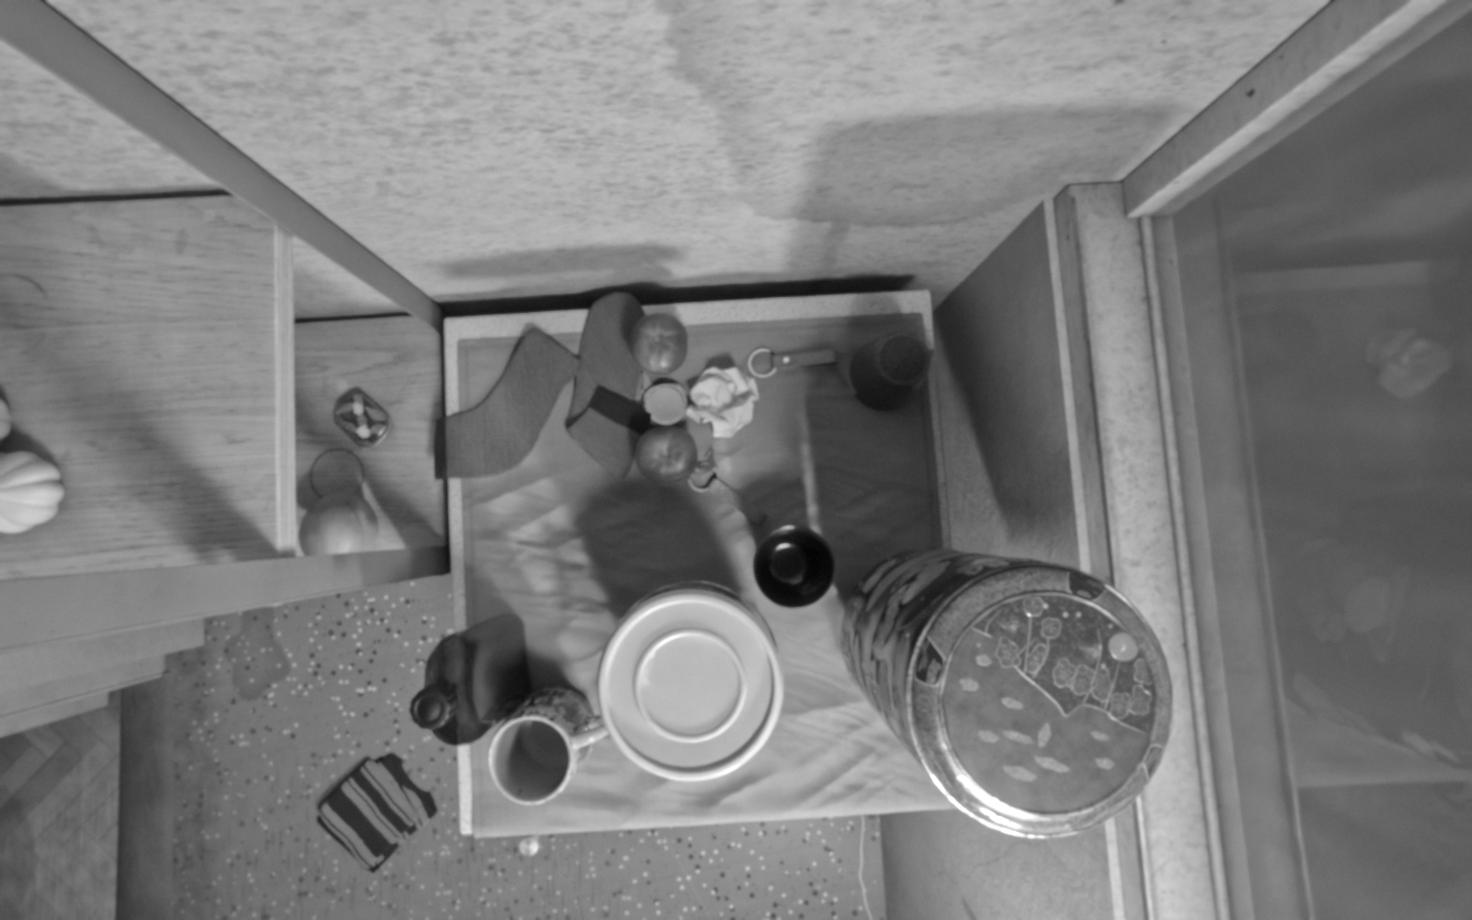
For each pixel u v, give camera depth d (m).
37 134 0.457
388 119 0.460
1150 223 0.597
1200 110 0.507
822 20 0.392
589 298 0.843
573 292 0.819
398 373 0.830
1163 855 0.564
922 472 0.767
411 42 0.390
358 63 0.405
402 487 0.819
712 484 0.759
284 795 1.567
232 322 0.519
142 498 0.508
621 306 0.782
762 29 0.397
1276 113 0.452
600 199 0.592
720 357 0.778
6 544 0.506
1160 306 0.591
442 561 0.789
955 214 0.663
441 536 0.815
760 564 0.736
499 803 0.741
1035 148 0.547
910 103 0.477
